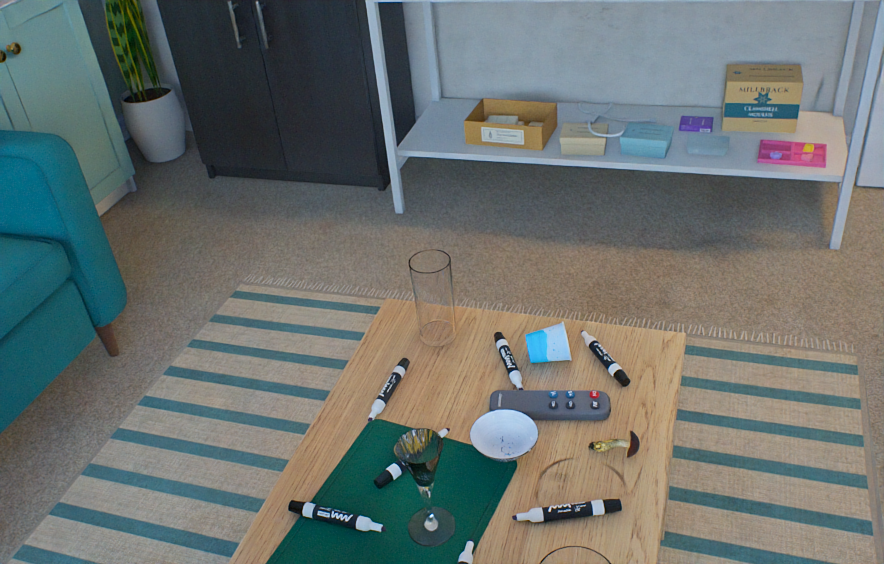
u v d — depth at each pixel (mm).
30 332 1808
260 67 2583
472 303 2187
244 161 2817
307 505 1081
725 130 2432
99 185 2715
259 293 2320
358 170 2690
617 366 1240
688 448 1709
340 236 2528
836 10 2339
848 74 2365
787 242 2267
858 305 2024
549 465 1120
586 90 2703
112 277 2002
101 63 3129
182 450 1852
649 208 2480
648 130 2364
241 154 2803
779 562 1475
